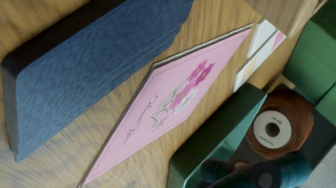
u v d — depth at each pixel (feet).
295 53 2.476
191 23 0.943
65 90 0.644
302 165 0.751
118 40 0.665
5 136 0.661
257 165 0.720
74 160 0.970
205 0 0.912
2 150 0.683
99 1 0.591
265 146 2.627
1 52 0.516
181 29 0.922
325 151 2.951
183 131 1.673
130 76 0.830
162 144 1.548
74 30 0.561
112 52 0.678
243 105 1.886
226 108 1.886
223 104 1.903
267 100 2.569
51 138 0.796
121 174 1.391
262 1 0.814
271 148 2.613
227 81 1.662
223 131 1.848
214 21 1.052
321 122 3.012
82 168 1.051
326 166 5.354
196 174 2.635
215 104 1.795
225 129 1.851
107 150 1.076
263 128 2.600
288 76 2.776
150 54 0.831
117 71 0.755
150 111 1.129
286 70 2.732
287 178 0.738
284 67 2.735
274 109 2.562
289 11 0.774
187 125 1.653
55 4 0.534
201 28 1.015
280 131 2.560
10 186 0.800
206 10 0.958
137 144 1.252
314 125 3.011
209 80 1.389
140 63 0.824
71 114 0.743
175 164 1.822
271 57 2.075
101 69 0.689
